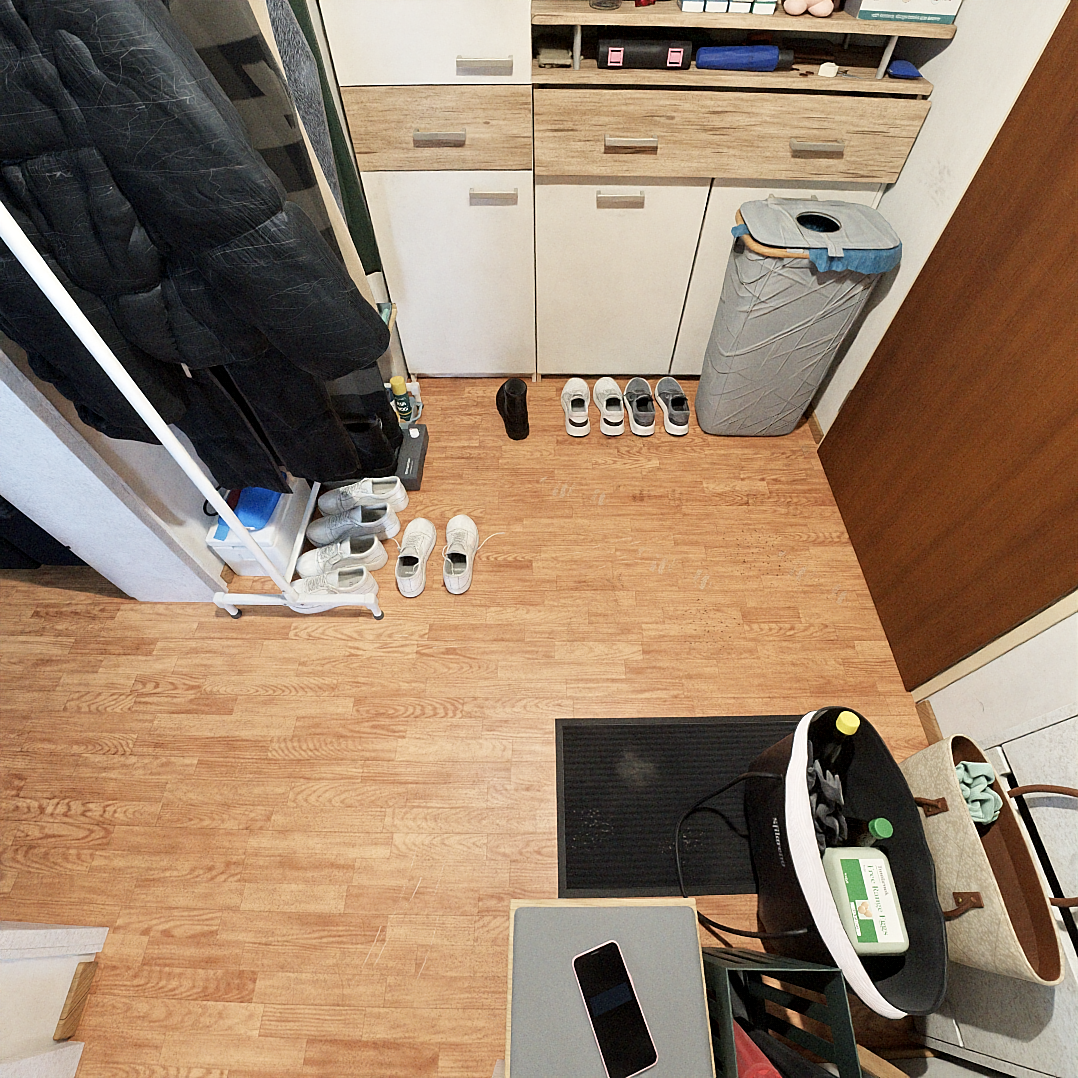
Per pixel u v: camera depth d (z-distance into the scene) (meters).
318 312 0.824
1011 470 1.112
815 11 1.232
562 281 1.803
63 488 1.162
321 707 1.429
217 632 1.550
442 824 1.272
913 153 1.438
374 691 1.455
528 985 0.764
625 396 2.088
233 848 1.237
